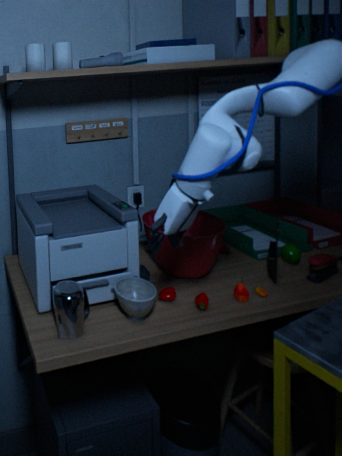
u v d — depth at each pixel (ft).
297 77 2.445
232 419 5.269
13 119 4.720
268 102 2.576
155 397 4.755
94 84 4.919
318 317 3.091
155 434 3.800
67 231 3.510
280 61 4.245
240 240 4.395
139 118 5.083
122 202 3.831
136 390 4.024
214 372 5.579
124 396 3.958
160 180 5.205
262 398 5.148
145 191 5.166
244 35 4.136
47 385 4.184
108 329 3.165
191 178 2.495
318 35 4.368
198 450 4.084
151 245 2.880
